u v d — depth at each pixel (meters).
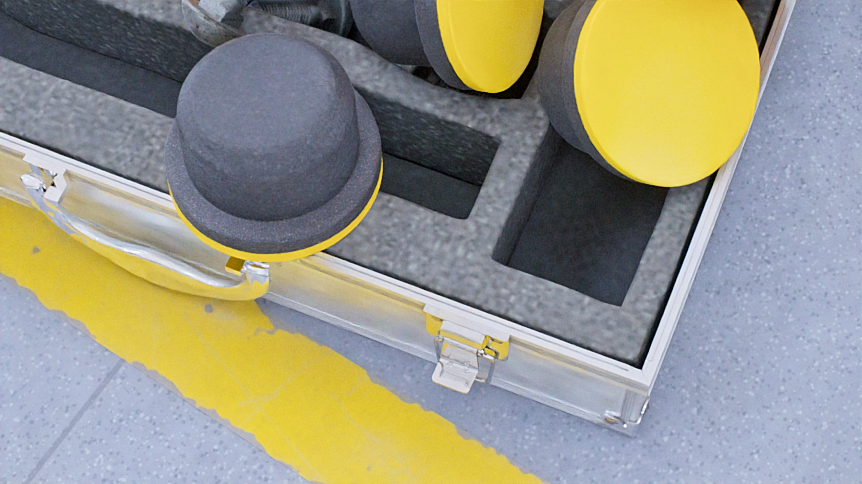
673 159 0.588
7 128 0.626
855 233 0.658
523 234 0.650
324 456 0.619
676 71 0.586
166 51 0.669
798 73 0.695
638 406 0.592
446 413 0.626
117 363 0.639
